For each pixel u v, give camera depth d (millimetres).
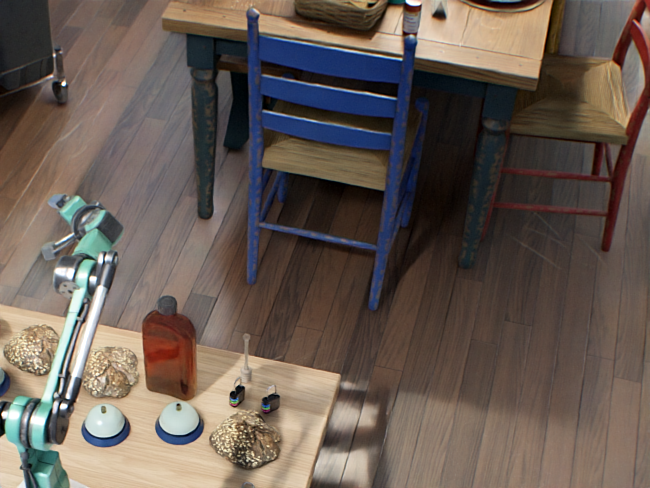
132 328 3357
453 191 3740
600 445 3083
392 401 3181
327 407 2027
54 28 4362
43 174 3801
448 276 3489
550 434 3107
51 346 2075
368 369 3254
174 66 4189
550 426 3125
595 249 3569
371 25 2971
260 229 3405
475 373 3244
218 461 1954
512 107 3010
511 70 2868
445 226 3632
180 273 3499
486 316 3384
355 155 3121
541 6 3066
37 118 3996
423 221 3646
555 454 3065
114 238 1535
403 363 3268
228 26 2990
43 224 3644
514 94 2978
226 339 3327
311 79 4135
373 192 3735
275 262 3527
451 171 3805
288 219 3651
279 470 1942
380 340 3324
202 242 3585
